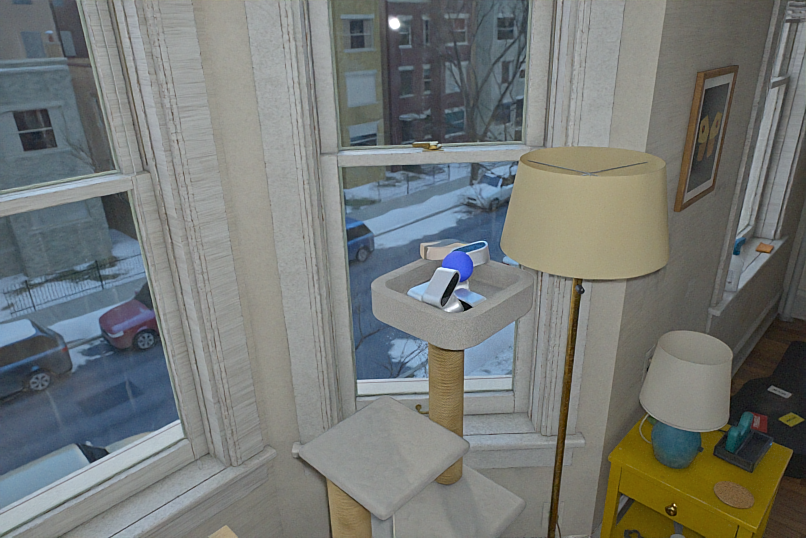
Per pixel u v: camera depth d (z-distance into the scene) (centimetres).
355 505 121.1
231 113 135.9
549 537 163.7
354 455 117.5
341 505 121.0
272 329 159.7
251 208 145.4
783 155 287.6
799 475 239.0
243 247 149.6
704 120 164.3
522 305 119.4
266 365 164.4
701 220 193.9
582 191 108.6
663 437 166.9
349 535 124.0
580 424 175.0
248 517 177.3
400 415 129.2
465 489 148.7
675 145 156.3
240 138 138.3
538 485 184.6
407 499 107.8
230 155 139.9
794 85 275.1
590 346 163.8
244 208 145.4
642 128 139.1
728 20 161.6
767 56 195.5
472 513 141.2
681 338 168.1
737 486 161.5
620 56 132.4
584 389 169.8
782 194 286.6
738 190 214.6
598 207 108.4
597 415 173.8
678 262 186.9
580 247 111.0
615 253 110.3
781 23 196.2
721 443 174.6
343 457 117.1
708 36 153.2
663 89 139.8
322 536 191.9
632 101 136.5
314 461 117.0
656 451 170.6
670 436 165.5
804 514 223.1
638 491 173.1
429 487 149.9
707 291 226.1
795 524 218.9
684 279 197.4
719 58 164.3
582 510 189.3
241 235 148.3
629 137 140.0
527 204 117.1
